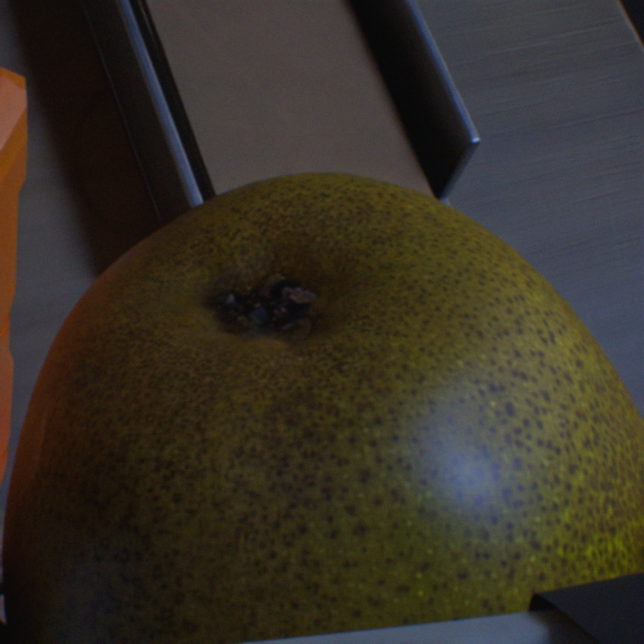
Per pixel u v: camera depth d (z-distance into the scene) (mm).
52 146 334
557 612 105
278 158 327
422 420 130
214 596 128
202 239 152
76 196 330
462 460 130
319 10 347
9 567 149
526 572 130
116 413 135
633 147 370
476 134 325
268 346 138
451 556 127
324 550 126
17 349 312
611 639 93
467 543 128
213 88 331
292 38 342
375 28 355
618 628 95
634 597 102
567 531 133
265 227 151
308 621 127
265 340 139
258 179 324
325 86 338
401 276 142
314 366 134
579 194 360
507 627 102
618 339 346
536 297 146
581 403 142
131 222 331
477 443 131
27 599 143
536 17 381
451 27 373
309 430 129
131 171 336
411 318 138
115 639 133
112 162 336
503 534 129
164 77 334
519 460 132
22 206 326
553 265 350
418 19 334
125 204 332
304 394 131
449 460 129
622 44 383
